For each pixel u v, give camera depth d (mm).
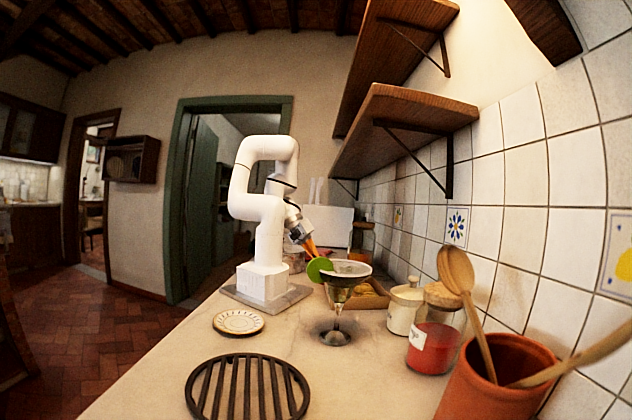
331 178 1861
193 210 2343
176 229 2025
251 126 4577
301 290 665
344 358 361
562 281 177
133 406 147
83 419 77
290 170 775
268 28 1924
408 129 500
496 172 347
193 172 2246
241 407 215
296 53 1942
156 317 1602
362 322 508
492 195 358
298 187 1946
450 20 439
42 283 1173
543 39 160
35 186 1588
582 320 125
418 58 665
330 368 330
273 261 616
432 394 244
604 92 101
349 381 296
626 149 85
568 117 172
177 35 1793
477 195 405
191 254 2301
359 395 261
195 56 1915
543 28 146
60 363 540
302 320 505
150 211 1909
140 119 1901
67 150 1862
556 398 106
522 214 276
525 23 170
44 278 1277
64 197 1848
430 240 602
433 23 472
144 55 1894
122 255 1898
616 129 96
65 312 1030
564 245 185
